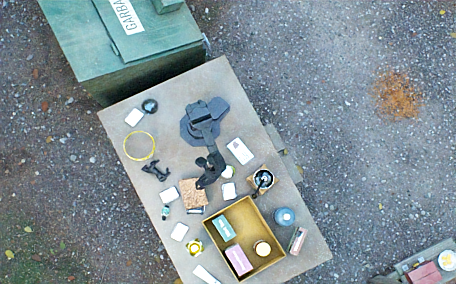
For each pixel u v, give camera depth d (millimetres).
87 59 2960
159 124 3135
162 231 3058
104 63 2989
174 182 3095
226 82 3180
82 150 4052
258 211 2960
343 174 4094
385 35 4244
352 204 4068
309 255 3067
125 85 3345
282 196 3105
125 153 3107
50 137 4055
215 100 3108
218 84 3177
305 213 3097
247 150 3122
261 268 2953
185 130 3126
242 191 3101
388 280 3725
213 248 3055
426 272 3042
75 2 3033
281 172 3123
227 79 3183
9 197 3992
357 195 4078
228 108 3151
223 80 3181
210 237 3062
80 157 4046
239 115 3157
